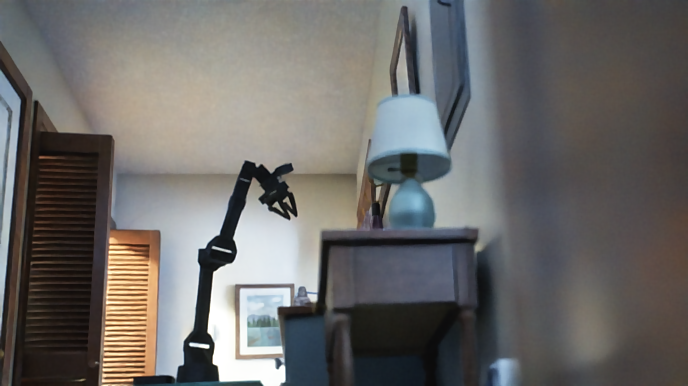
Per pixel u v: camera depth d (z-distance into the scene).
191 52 4.162
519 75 0.410
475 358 1.578
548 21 0.337
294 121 4.940
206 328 2.764
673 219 0.199
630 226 0.235
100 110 4.676
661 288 0.210
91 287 3.738
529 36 0.407
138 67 4.268
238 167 5.524
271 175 2.779
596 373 0.282
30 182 3.711
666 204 0.204
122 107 4.657
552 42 0.331
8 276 3.439
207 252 2.735
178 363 5.225
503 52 0.456
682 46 0.188
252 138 5.124
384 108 1.783
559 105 0.323
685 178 0.190
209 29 3.980
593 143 0.272
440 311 1.765
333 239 1.623
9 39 3.499
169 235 5.444
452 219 2.114
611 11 0.244
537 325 0.387
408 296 1.634
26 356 3.595
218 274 5.416
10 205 3.496
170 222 5.469
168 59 4.212
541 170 0.388
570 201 0.311
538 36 0.359
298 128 5.030
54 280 3.716
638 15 0.219
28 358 3.595
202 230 5.483
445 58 2.083
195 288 5.371
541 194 0.387
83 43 4.031
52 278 3.726
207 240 5.469
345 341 1.592
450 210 2.141
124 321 5.046
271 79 4.459
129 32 3.965
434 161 1.866
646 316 0.224
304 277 5.488
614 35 0.242
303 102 4.724
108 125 4.852
